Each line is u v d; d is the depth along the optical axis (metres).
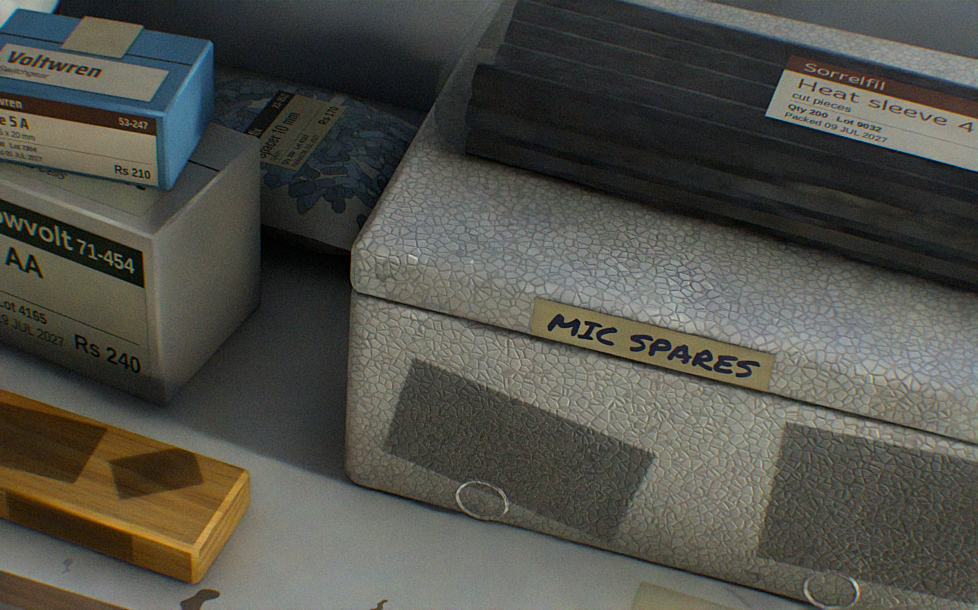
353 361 0.576
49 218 0.602
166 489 0.579
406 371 0.570
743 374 0.531
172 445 0.598
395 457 0.598
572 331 0.539
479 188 0.573
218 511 0.574
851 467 0.543
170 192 0.606
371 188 0.710
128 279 0.603
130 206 0.597
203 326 0.646
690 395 0.542
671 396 0.545
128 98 0.589
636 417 0.555
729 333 0.525
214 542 0.574
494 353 0.554
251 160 0.637
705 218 0.571
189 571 0.566
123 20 0.838
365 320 0.561
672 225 0.567
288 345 0.674
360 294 0.558
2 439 0.590
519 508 0.597
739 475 0.558
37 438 0.592
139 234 0.587
